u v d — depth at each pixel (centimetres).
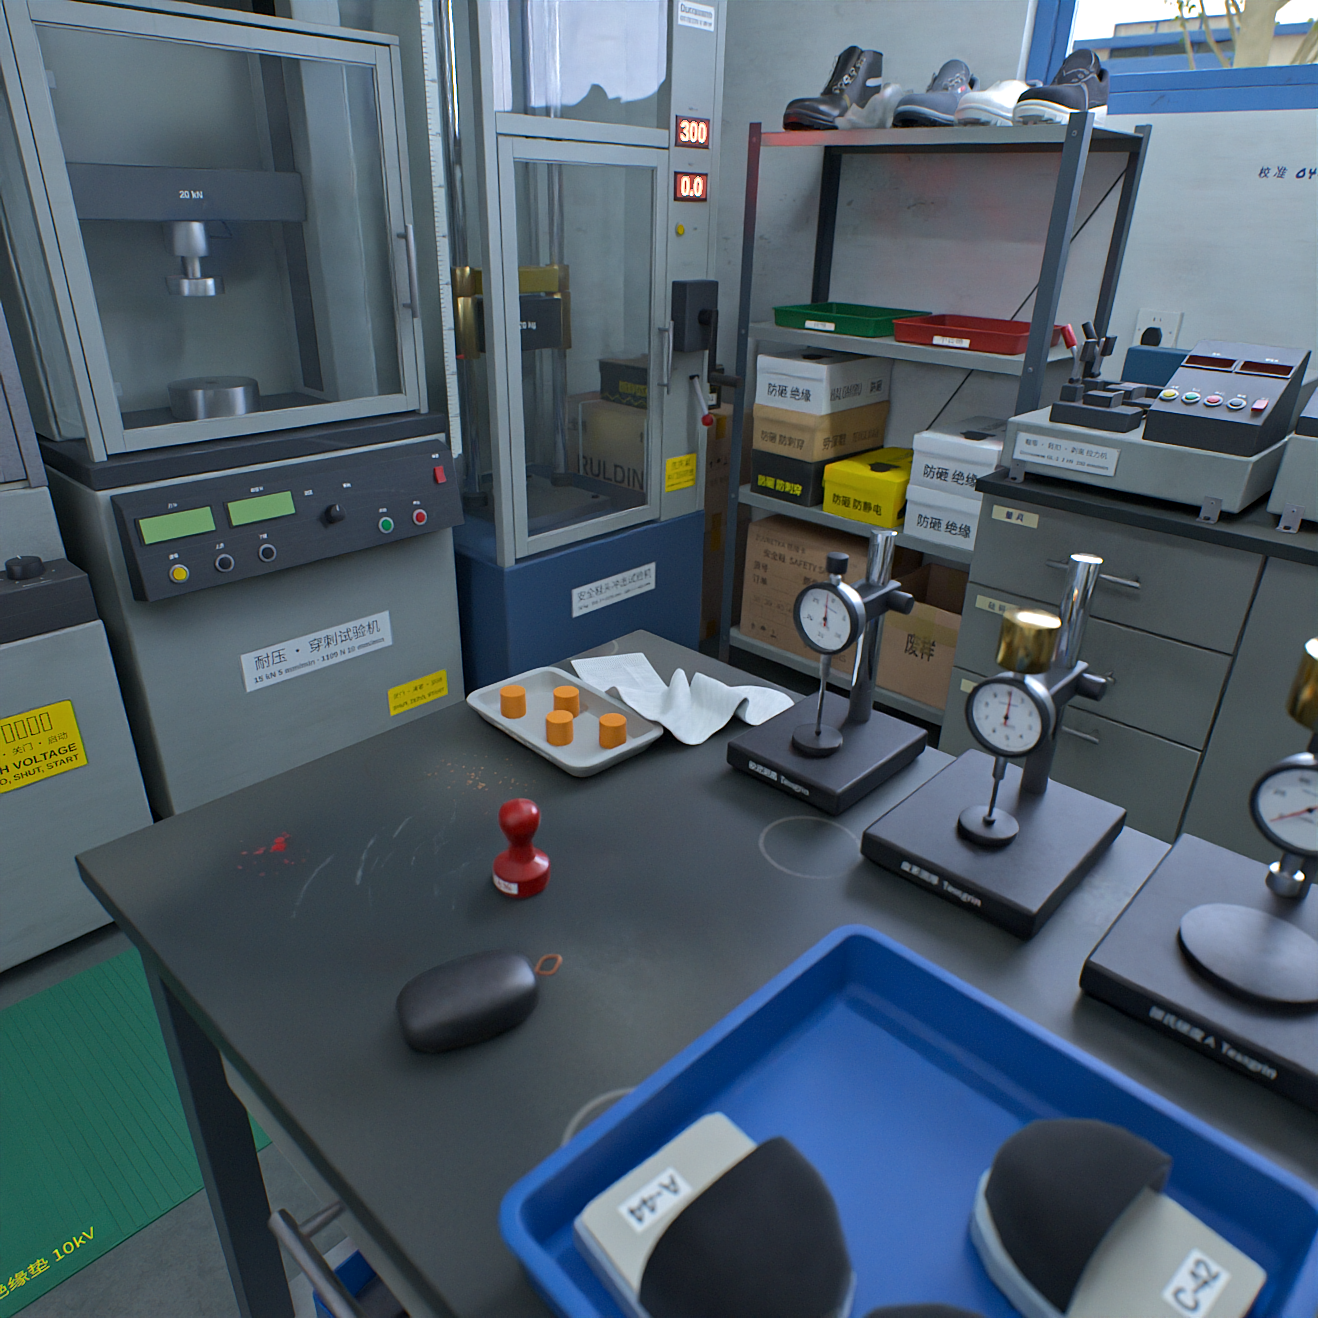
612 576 243.3
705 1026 59.4
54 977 168.6
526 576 221.7
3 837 155.5
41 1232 127.1
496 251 189.0
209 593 178.0
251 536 174.1
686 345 229.5
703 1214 41.3
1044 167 217.5
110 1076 149.6
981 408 244.7
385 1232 47.2
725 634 281.8
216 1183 85.6
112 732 163.1
